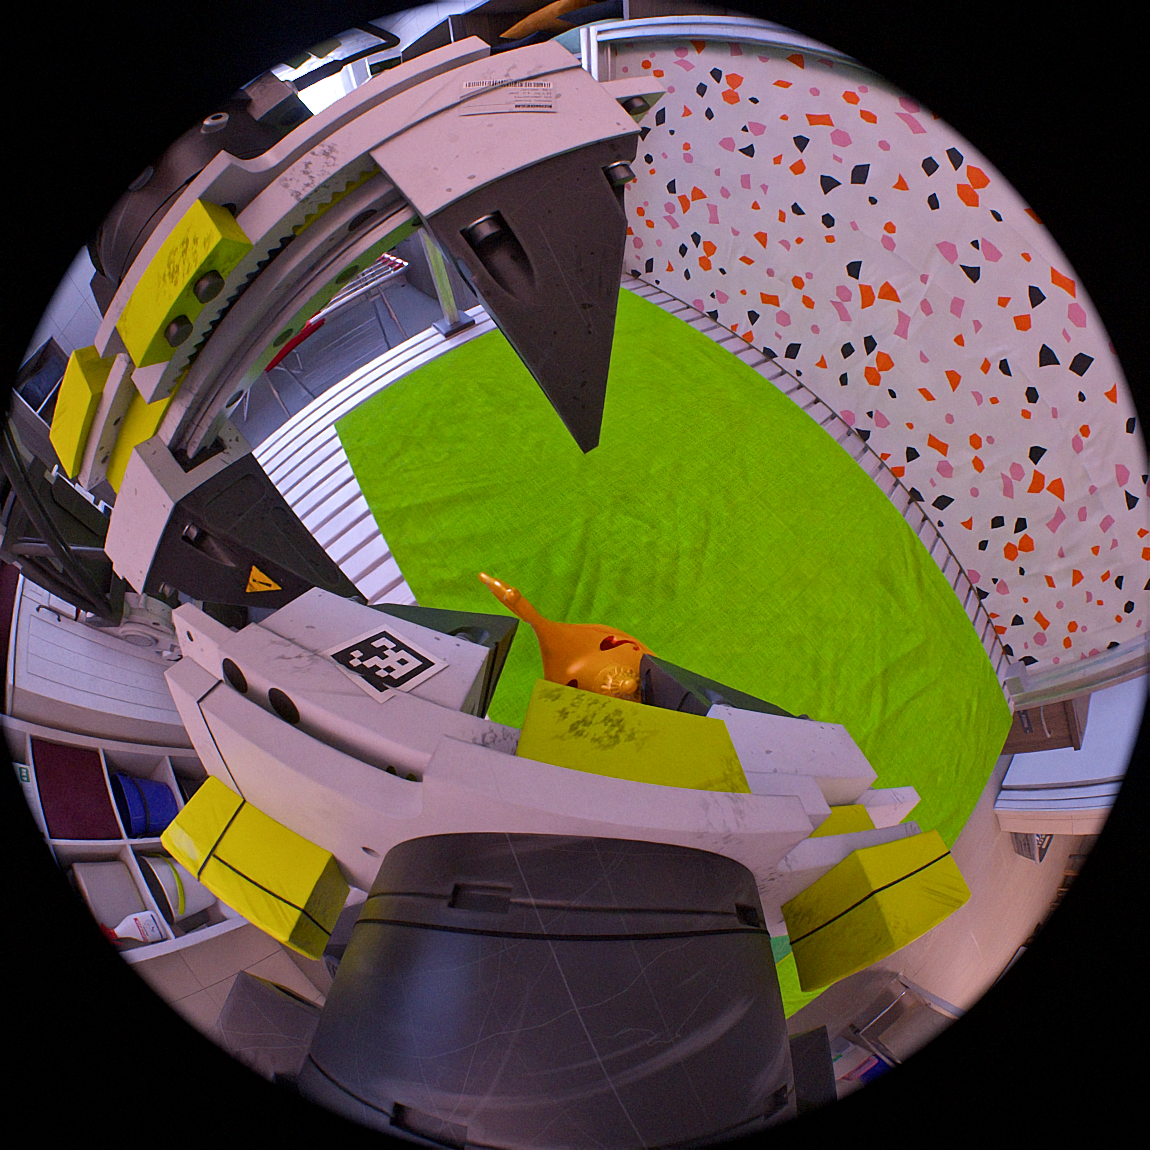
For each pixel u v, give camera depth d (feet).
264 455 1.553
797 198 0.774
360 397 1.624
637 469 1.369
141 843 1.136
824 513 1.285
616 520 1.297
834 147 0.422
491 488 1.363
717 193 1.036
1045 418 0.422
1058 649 0.601
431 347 1.743
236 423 6.025
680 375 1.557
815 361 1.382
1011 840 1.971
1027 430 0.536
